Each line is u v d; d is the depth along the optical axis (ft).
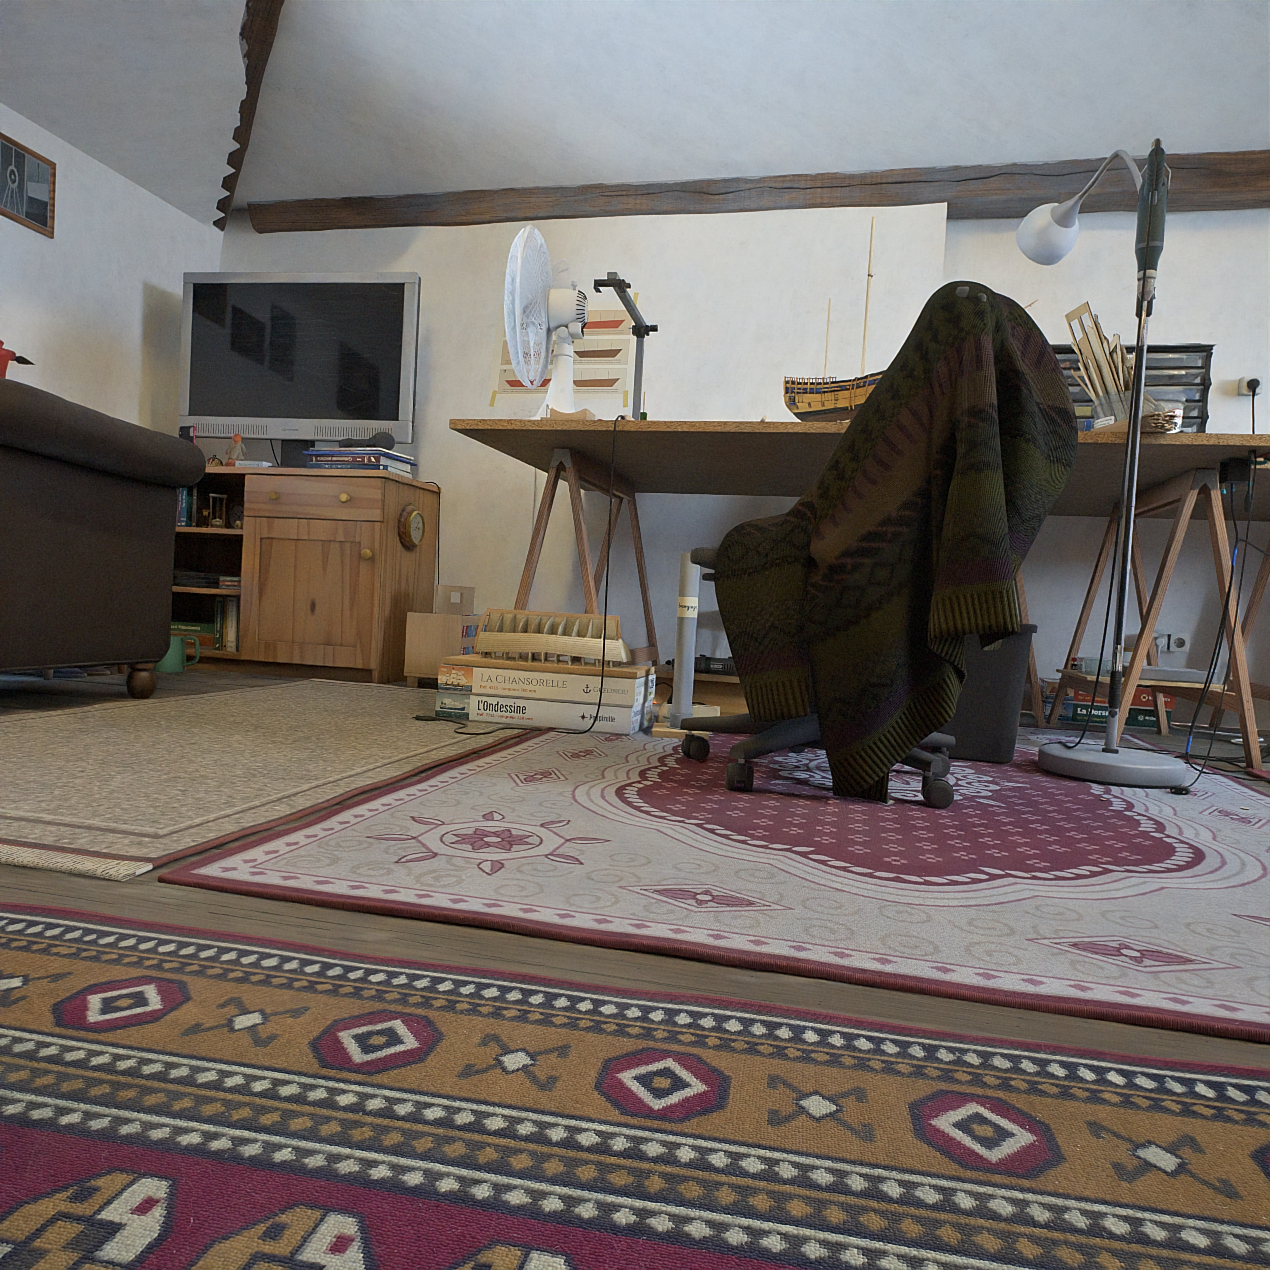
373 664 10.362
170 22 9.576
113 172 11.402
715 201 11.633
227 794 4.618
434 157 11.865
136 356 11.946
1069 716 10.498
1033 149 10.597
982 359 4.924
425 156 11.867
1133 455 6.490
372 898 3.172
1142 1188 1.776
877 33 9.389
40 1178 1.624
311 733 6.649
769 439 7.369
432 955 2.774
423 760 5.808
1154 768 6.256
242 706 7.870
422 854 3.753
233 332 11.502
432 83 10.694
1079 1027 2.526
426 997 2.433
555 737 7.097
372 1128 1.832
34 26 9.131
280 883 3.288
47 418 6.585
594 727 7.441
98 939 2.696
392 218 12.664
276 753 5.797
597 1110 1.941
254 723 6.967
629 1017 2.385
